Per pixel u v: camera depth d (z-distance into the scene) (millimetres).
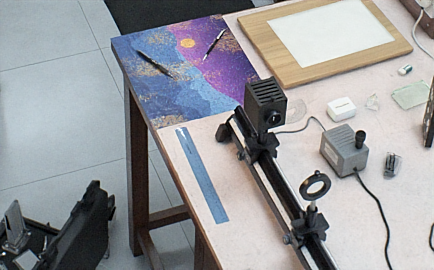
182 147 2432
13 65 3928
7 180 3462
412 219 2287
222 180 2355
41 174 3492
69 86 3849
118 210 3383
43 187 3446
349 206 2310
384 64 2707
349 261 2186
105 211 2928
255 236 2229
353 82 2645
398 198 2335
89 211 2818
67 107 3759
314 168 2398
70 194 3427
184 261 3230
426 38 2802
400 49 2722
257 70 2665
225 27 2797
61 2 4253
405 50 2720
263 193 2280
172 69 2650
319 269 2088
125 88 2804
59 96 3803
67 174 3498
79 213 2807
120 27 4137
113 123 3705
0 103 3758
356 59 2682
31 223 3157
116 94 3827
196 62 2677
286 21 2794
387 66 2701
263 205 2301
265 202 2308
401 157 2439
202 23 2807
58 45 4034
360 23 2802
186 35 2762
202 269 2411
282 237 2145
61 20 4159
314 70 2639
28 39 4054
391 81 2655
